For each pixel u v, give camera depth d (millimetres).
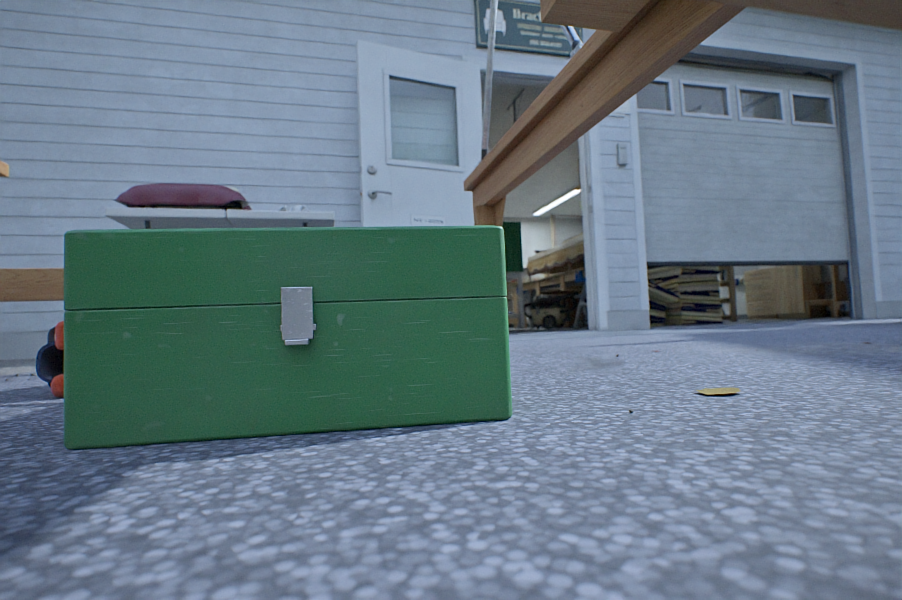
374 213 3183
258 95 3263
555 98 1080
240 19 3266
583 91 992
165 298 376
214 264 382
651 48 783
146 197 2456
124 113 3059
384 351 397
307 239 394
